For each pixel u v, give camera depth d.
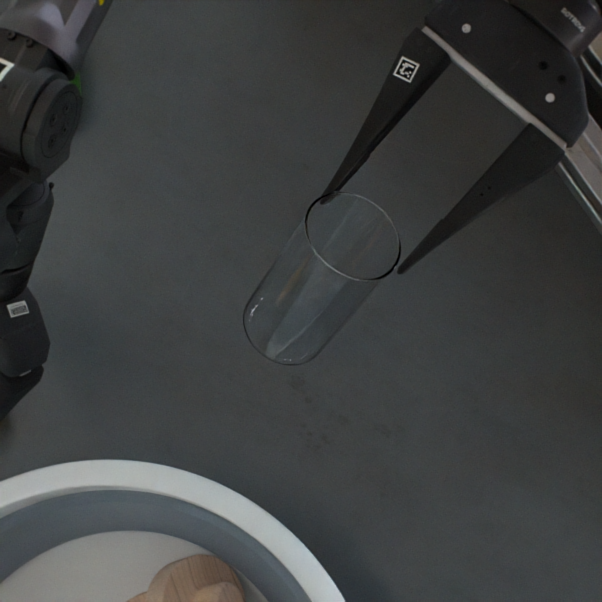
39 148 0.571
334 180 0.661
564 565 0.806
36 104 0.560
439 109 0.897
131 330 0.853
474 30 0.628
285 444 0.830
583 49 0.628
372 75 0.905
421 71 0.641
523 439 0.830
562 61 0.615
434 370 0.843
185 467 0.826
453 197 0.878
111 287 0.862
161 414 0.836
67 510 0.743
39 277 0.864
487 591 0.802
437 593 0.802
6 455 0.829
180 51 0.912
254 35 0.915
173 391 0.841
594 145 0.846
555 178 0.882
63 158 0.613
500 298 0.857
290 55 0.910
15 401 0.729
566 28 0.610
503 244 0.868
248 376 0.843
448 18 0.632
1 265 0.600
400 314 0.855
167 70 0.908
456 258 0.866
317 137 0.892
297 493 0.821
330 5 0.922
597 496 0.819
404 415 0.835
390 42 0.913
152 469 0.702
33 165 0.583
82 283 0.863
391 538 0.812
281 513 0.817
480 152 0.888
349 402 0.838
